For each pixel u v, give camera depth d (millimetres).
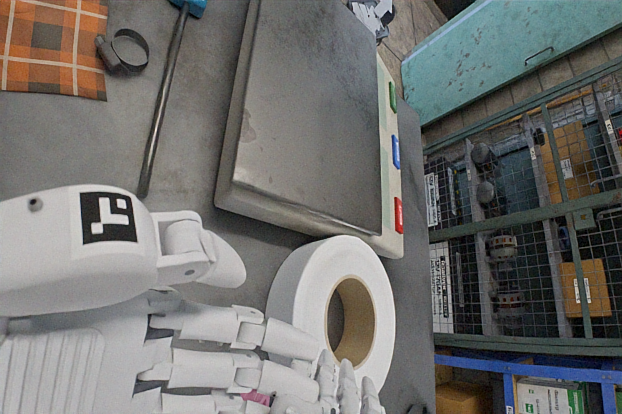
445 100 2080
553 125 1654
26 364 61
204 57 286
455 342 1466
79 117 202
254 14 294
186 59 272
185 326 112
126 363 89
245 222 281
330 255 275
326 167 279
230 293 257
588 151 1328
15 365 58
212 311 121
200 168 261
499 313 1327
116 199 58
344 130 310
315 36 311
